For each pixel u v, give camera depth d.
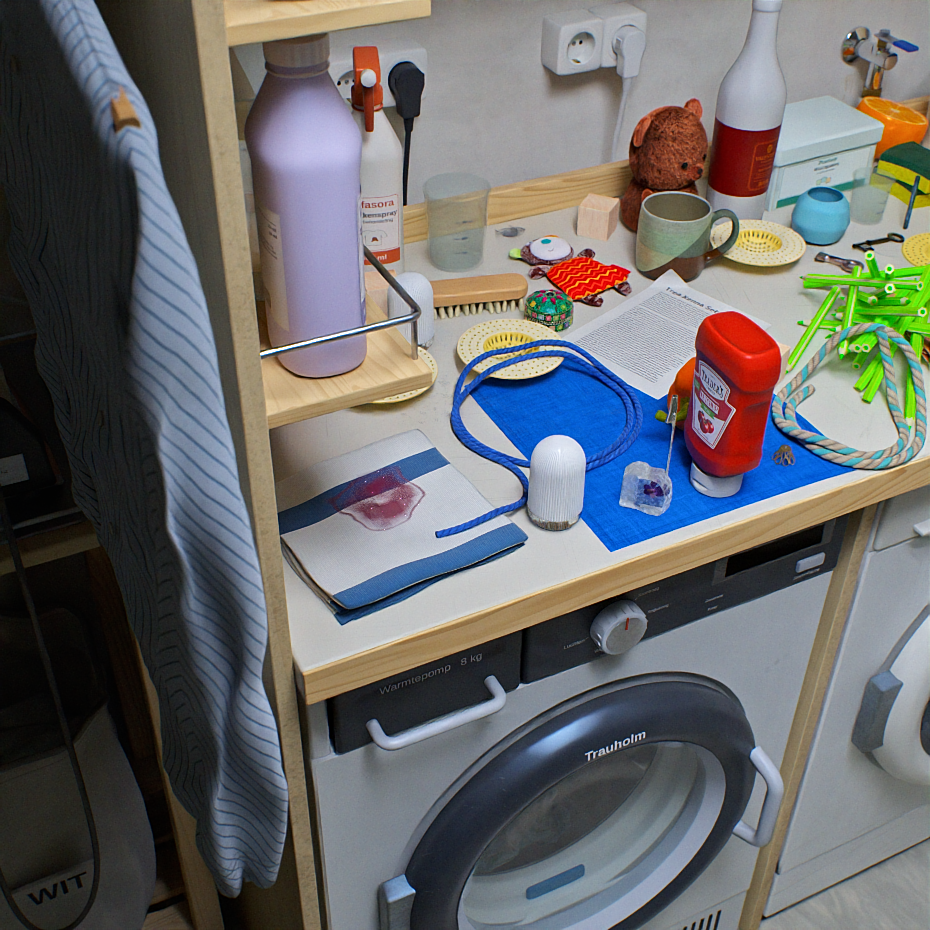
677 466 1.198
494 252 1.529
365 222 1.392
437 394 1.290
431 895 1.269
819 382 1.316
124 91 0.525
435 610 1.043
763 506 1.155
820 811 1.676
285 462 1.197
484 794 1.232
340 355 0.892
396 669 1.034
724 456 1.116
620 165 1.625
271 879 0.822
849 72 1.801
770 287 1.471
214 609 0.660
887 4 1.761
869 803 1.734
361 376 0.906
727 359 1.064
